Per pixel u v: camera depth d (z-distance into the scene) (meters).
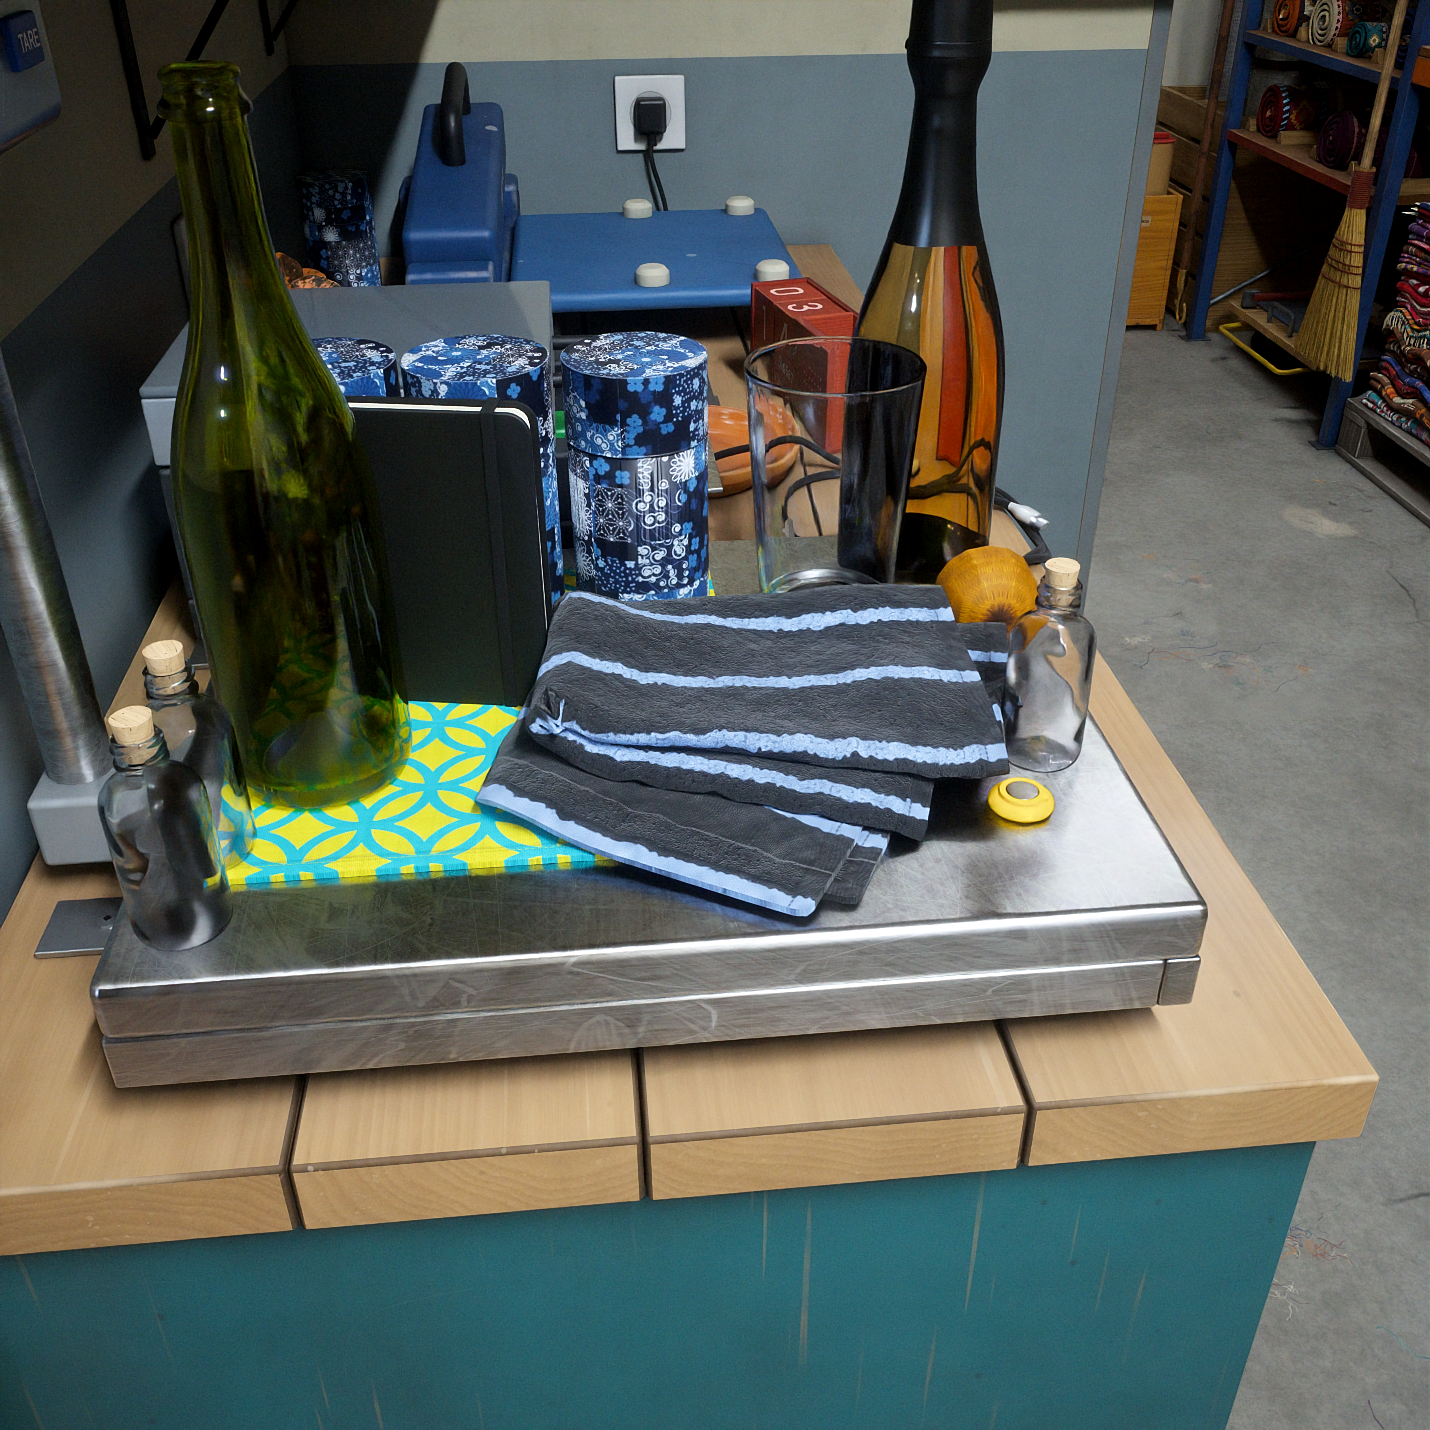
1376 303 3.875
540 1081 0.619
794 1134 0.598
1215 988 0.666
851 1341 0.699
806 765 0.645
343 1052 0.584
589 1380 0.694
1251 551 3.074
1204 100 4.280
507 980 0.572
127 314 1.012
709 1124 0.598
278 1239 0.617
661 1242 0.645
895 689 0.671
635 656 0.685
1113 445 3.595
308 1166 0.581
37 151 0.859
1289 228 4.230
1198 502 3.294
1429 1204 1.629
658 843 0.613
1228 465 3.481
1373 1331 1.493
